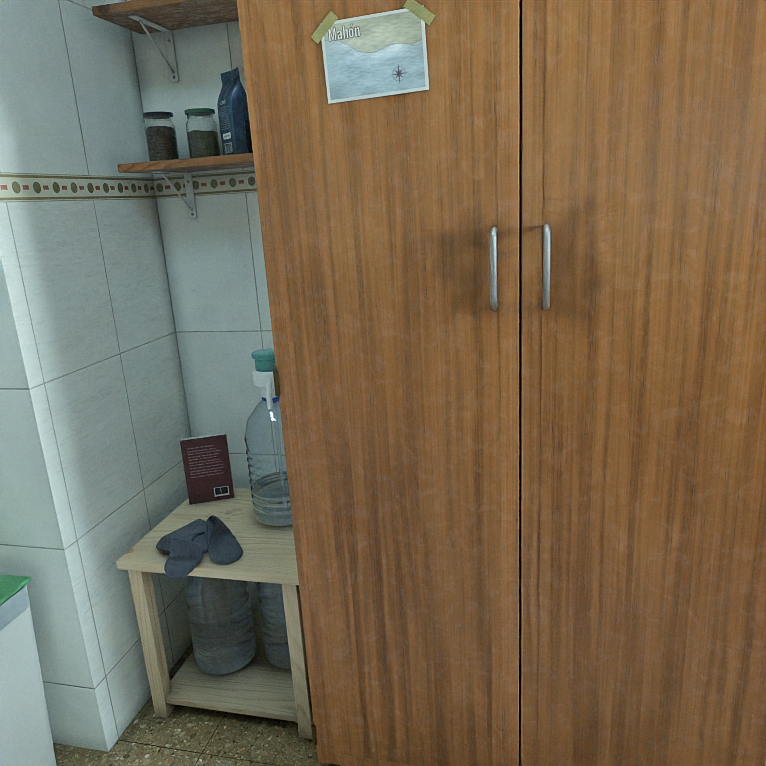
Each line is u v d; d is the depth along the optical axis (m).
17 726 1.310
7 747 1.286
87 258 1.406
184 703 1.554
